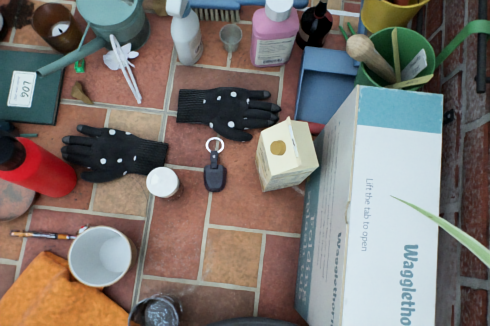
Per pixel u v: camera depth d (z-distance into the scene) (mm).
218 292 797
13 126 819
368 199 490
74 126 848
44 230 810
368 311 468
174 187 724
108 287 794
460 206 610
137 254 806
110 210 820
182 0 674
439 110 511
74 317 743
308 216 754
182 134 849
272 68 878
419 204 490
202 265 806
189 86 867
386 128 505
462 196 600
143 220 818
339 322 466
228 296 796
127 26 787
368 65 623
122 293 793
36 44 877
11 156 584
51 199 821
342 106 583
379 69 633
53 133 844
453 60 680
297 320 791
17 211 812
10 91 840
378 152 500
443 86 703
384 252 480
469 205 578
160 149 828
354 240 481
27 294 760
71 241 808
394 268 477
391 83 694
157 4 894
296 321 790
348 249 479
